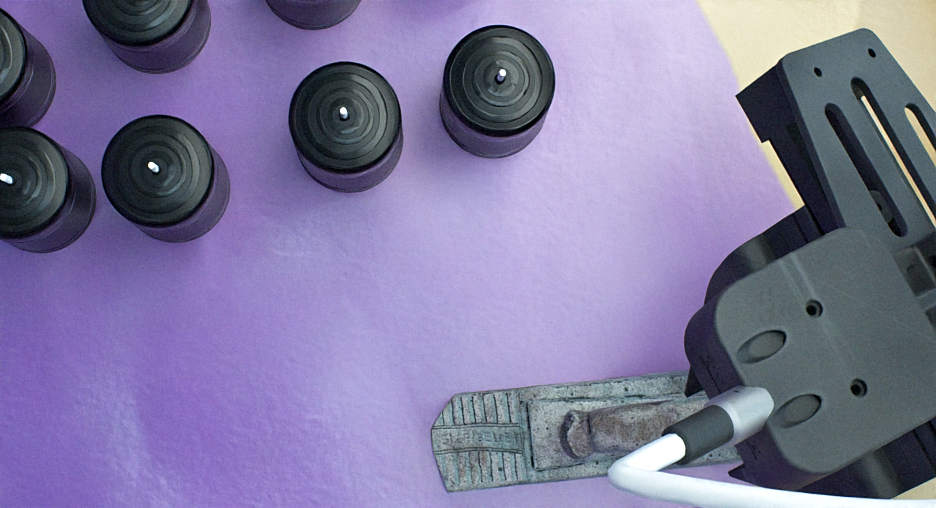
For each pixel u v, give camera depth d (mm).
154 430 647
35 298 650
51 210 603
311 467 647
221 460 647
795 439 436
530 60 609
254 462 647
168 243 653
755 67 661
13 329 649
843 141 553
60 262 652
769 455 442
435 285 653
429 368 651
